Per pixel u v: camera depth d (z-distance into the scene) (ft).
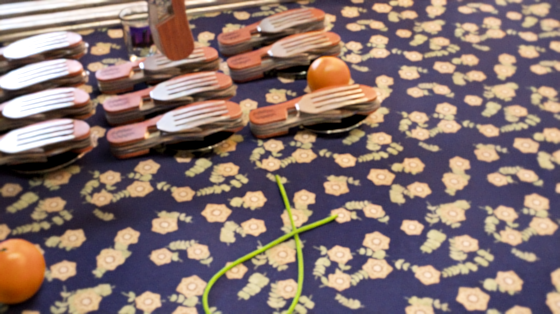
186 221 2.337
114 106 2.701
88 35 3.269
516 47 3.268
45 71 2.813
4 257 1.969
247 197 2.434
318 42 3.014
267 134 2.676
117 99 2.737
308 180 2.510
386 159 2.611
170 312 2.046
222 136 2.656
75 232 2.287
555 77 3.075
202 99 2.736
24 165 2.530
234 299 2.088
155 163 2.565
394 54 3.196
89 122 2.749
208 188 2.466
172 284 2.127
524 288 2.145
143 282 2.131
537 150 2.673
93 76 3.002
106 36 3.265
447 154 2.642
